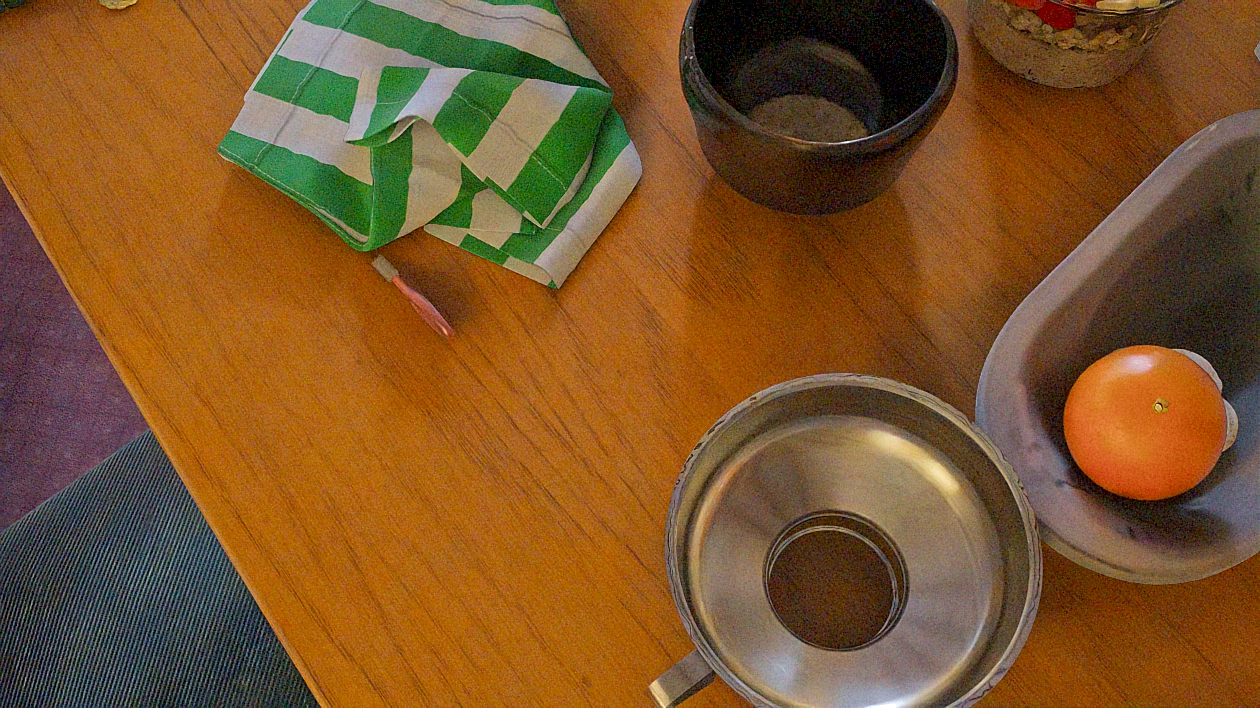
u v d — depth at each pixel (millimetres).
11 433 1356
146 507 832
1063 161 604
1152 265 541
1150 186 538
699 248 586
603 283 579
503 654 506
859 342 564
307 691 772
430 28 622
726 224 592
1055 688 496
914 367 558
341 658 506
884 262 581
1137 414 461
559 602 515
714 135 538
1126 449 464
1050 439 507
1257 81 623
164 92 632
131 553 816
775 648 482
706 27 569
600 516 530
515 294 577
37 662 792
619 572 520
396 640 509
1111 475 473
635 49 638
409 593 517
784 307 572
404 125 583
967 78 627
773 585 516
